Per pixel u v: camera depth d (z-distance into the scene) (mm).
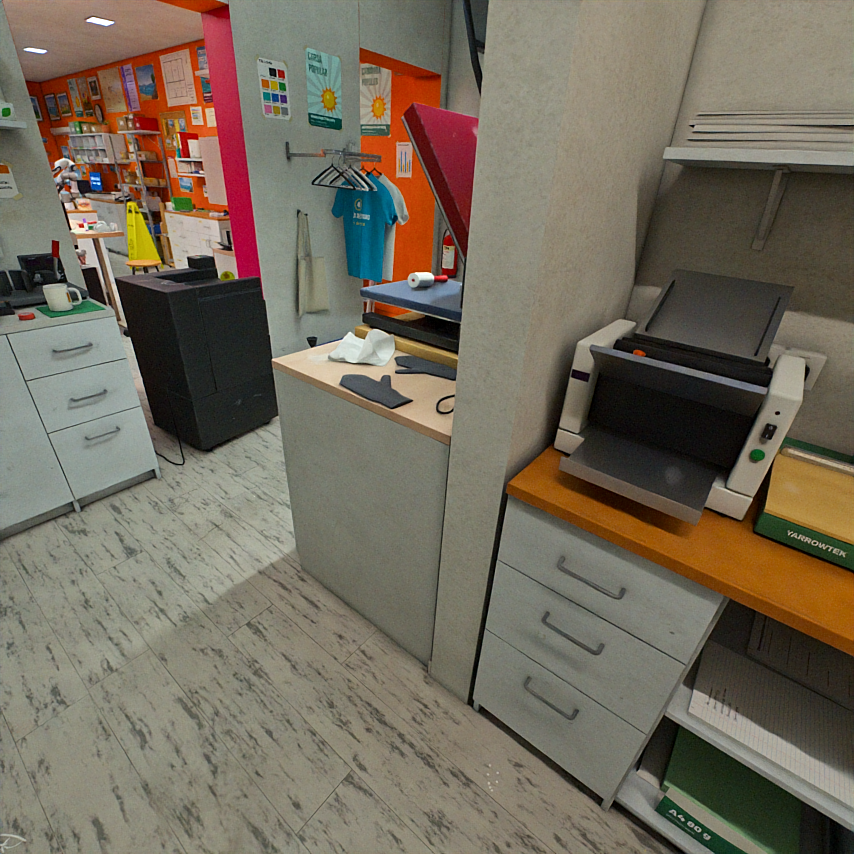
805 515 795
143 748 1256
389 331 1634
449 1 3529
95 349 1906
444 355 1448
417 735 1331
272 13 2565
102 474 2102
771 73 946
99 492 2175
